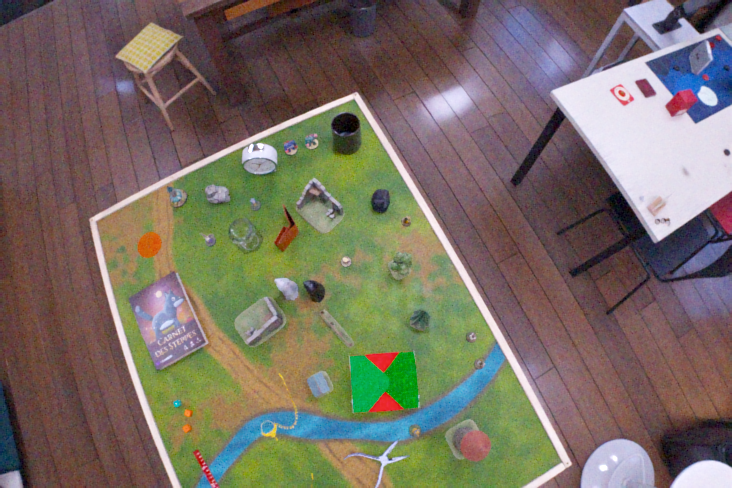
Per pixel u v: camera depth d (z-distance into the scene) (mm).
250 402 1008
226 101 2374
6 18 2752
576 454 1755
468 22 2568
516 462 955
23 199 2199
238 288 1100
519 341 1930
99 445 1769
